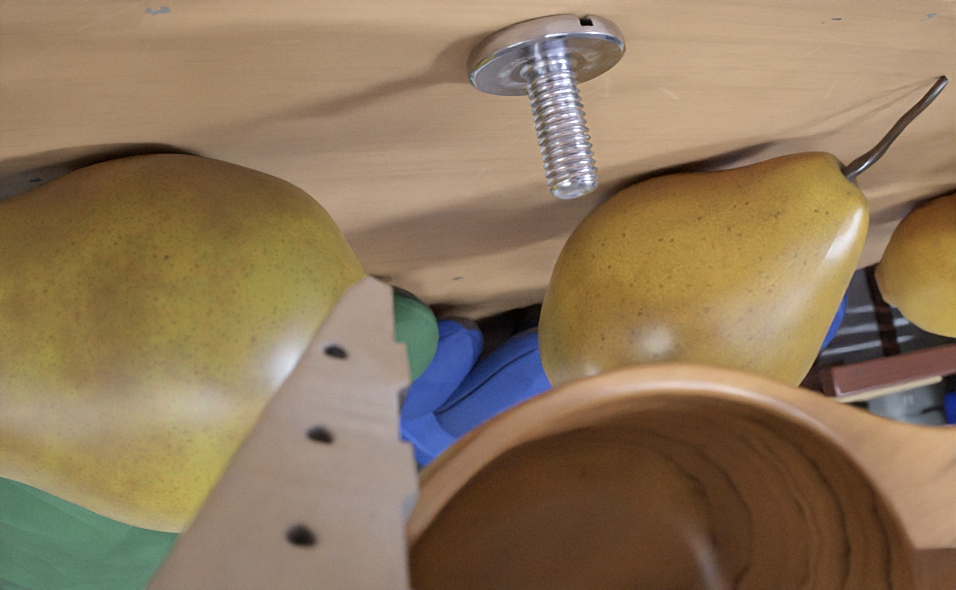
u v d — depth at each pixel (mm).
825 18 191
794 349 257
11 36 139
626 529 112
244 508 69
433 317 344
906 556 91
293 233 177
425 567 105
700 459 105
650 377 86
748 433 96
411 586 104
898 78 233
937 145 301
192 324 165
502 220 294
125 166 180
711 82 215
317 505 71
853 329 2873
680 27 184
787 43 200
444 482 83
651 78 207
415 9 159
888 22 197
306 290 173
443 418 409
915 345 2966
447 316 383
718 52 199
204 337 165
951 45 216
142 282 165
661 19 180
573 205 293
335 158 218
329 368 84
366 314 92
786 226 248
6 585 318
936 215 361
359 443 78
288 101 184
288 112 189
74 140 180
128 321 163
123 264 165
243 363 167
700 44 194
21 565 306
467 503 105
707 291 248
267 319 169
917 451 91
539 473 108
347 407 81
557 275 271
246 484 71
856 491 93
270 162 213
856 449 90
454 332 378
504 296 405
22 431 165
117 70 157
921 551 91
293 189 188
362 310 92
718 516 110
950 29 206
